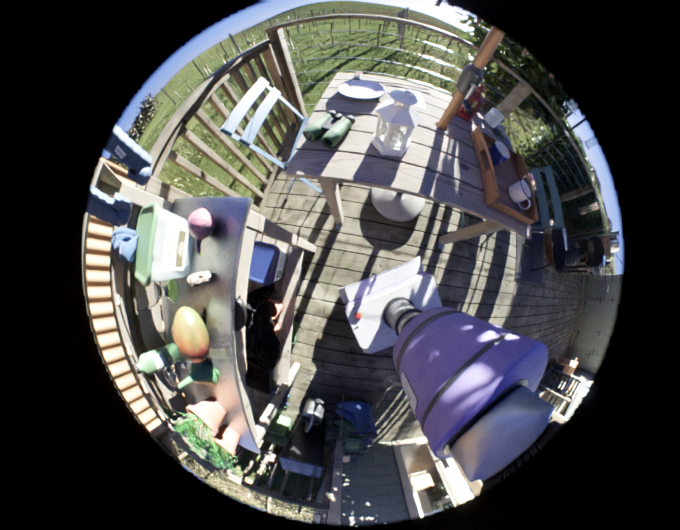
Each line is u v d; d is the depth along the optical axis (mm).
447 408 138
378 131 371
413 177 421
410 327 413
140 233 151
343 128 395
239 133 574
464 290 1121
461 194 419
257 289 835
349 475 498
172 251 221
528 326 1086
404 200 1096
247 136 453
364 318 873
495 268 1133
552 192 374
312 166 422
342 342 1096
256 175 884
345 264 1134
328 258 1136
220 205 303
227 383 271
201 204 304
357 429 678
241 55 198
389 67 1348
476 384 132
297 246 788
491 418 83
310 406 924
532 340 130
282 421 944
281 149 1053
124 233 112
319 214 1157
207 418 167
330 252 1139
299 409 1041
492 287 1122
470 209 416
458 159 429
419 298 880
